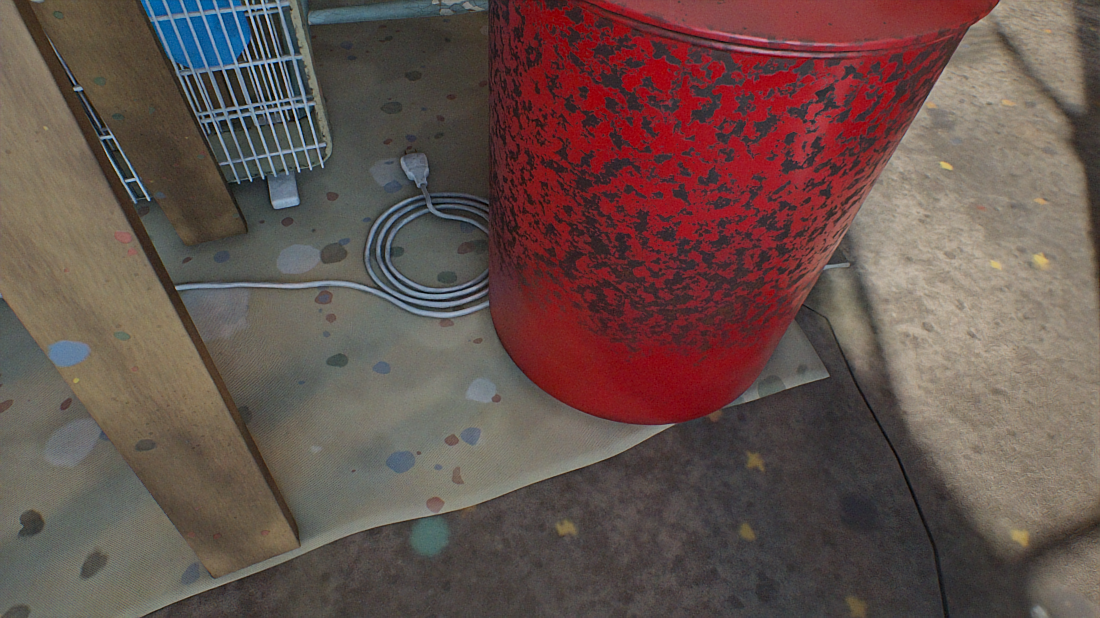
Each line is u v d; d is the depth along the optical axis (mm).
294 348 615
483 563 498
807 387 617
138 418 368
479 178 786
